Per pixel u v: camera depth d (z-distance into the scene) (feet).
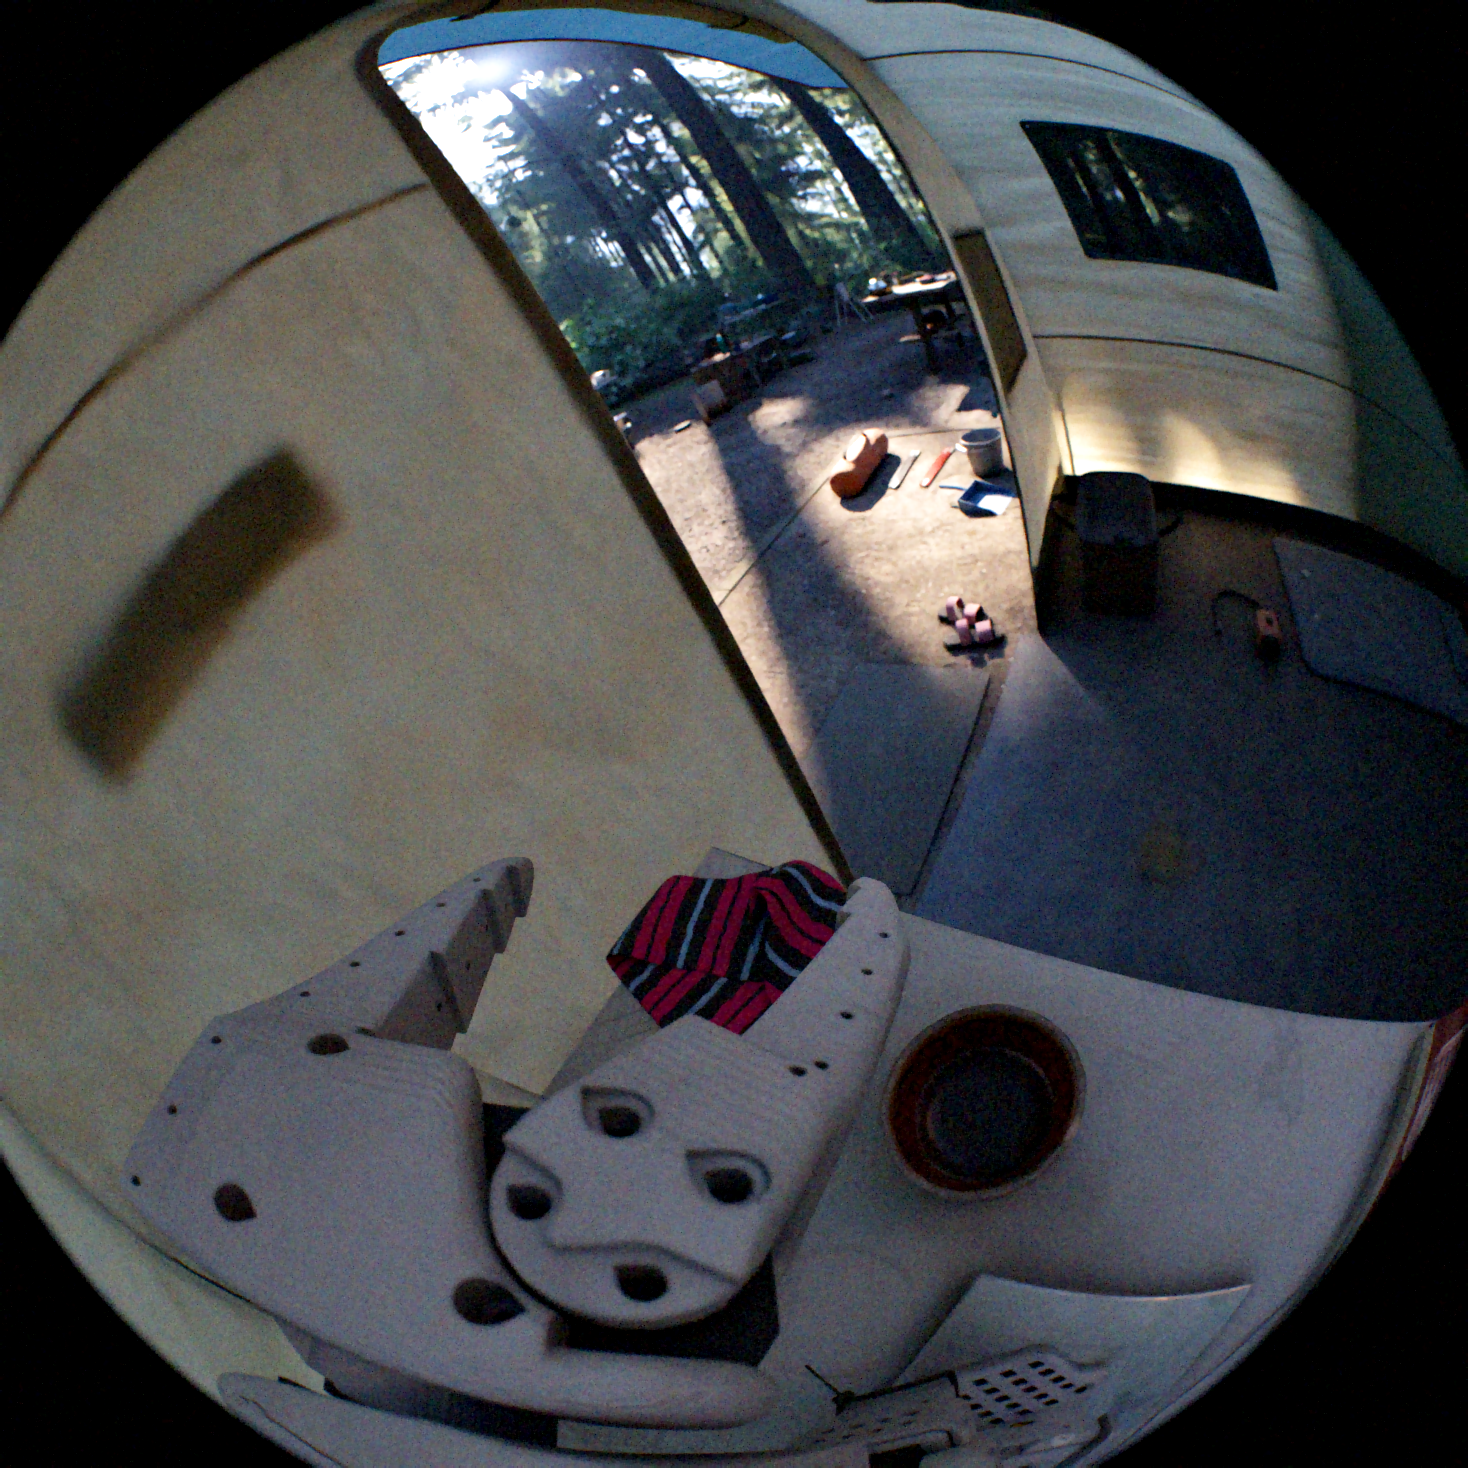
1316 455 2.853
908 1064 0.626
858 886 0.323
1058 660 4.676
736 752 1.769
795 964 0.951
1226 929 2.511
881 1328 0.469
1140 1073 0.562
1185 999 0.588
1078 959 3.027
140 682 0.608
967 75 1.516
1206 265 2.191
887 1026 0.222
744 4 0.888
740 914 1.082
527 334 1.025
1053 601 5.178
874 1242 0.583
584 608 1.287
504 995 1.275
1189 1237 0.319
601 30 1.250
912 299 10.535
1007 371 3.752
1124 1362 0.181
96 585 0.508
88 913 0.533
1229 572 4.153
